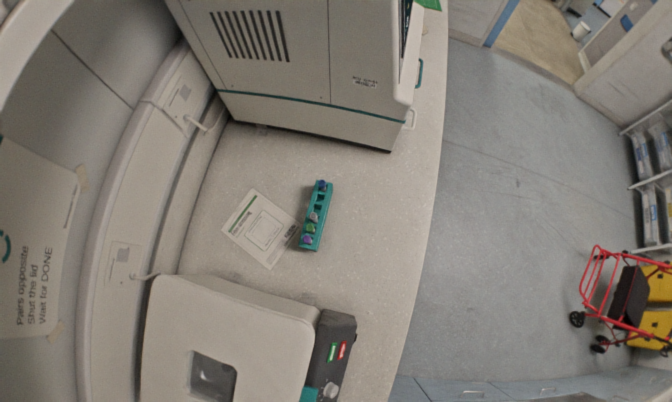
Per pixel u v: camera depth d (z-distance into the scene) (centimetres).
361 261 59.6
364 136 59.2
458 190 158.7
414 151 65.5
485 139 167.3
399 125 51.2
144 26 27.9
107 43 22.6
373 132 56.5
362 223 61.4
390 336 56.2
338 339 42.1
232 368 42.0
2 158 11.5
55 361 20.1
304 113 54.9
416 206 62.5
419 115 67.9
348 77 40.5
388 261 59.7
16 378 10.7
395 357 55.1
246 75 44.4
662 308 112.7
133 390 40.7
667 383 55.1
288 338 36.3
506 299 145.0
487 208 156.8
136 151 34.3
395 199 62.7
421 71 61.9
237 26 31.8
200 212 60.9
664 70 84.3
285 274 58.5
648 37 74.2
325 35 32.1
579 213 158.6
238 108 57.5
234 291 45.9
